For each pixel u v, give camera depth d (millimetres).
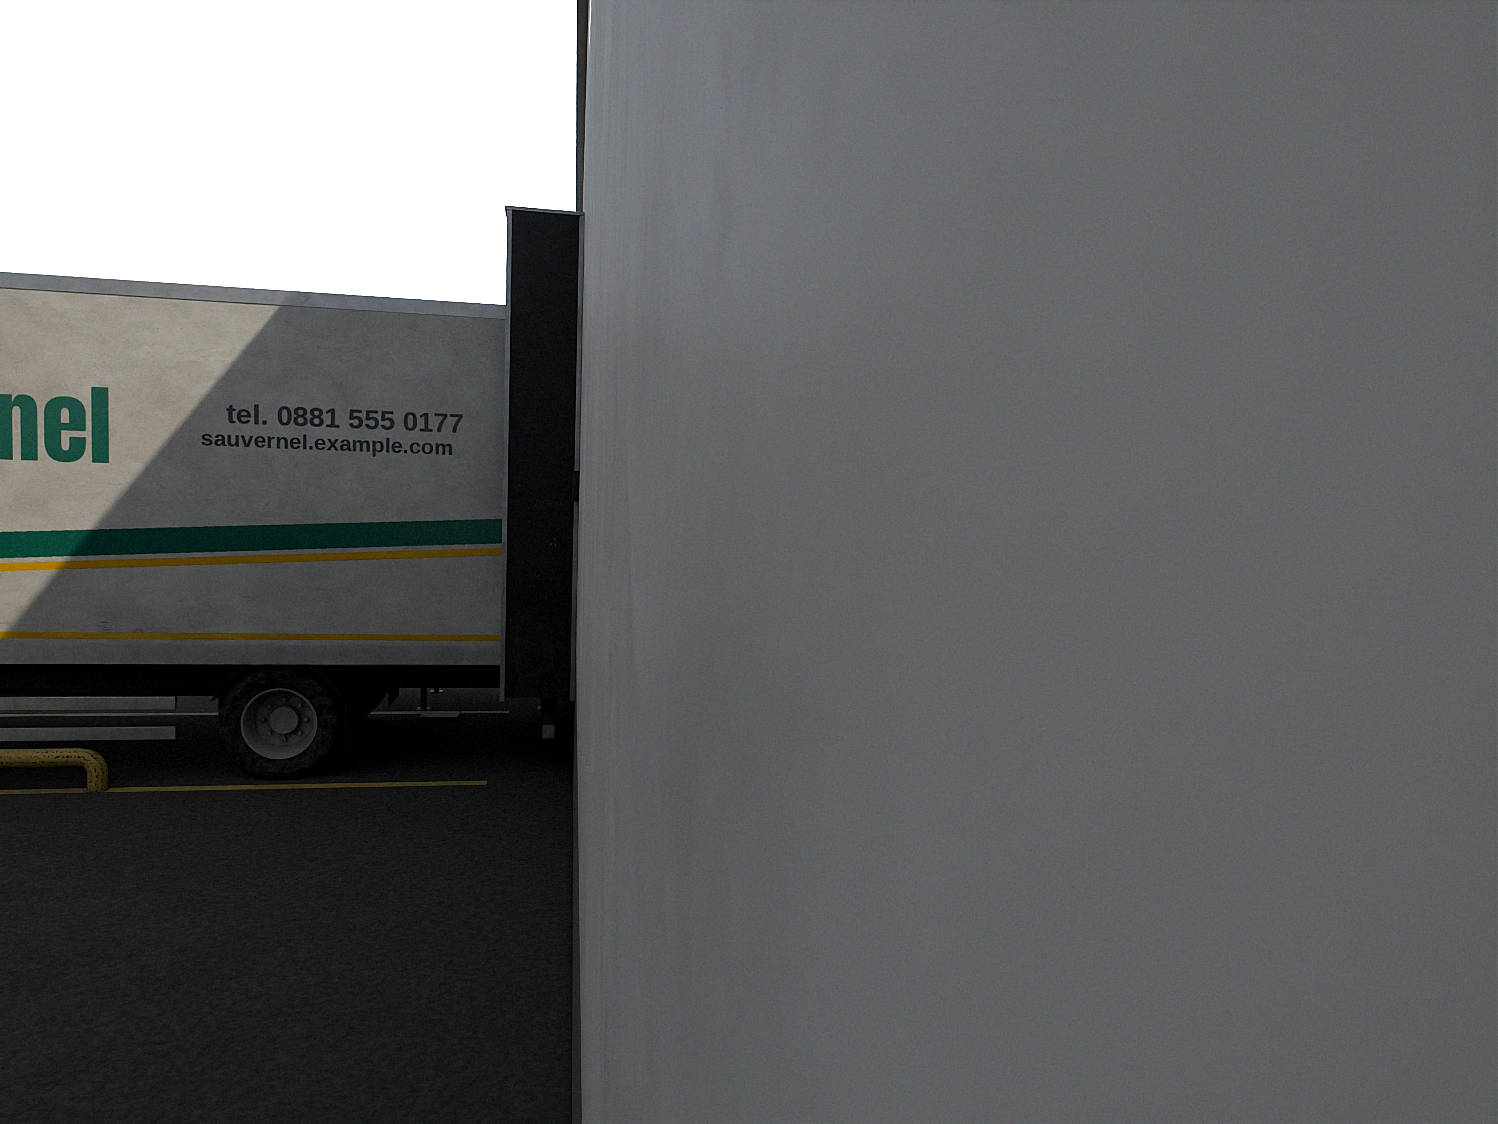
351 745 8264
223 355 7677
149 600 7693
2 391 7420
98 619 7636
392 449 7945
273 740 8157
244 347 7701
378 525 7962
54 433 7500
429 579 8060
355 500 7919
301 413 7806
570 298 7868
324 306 7784
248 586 7816
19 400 7443
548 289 7834
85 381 7516
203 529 7730
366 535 7951
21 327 7415
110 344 7531
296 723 8130
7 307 7390
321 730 8043
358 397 7874
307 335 7777
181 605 7737
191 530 7715
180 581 7724
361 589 7970
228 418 7712
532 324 7829
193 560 7731
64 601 7586
